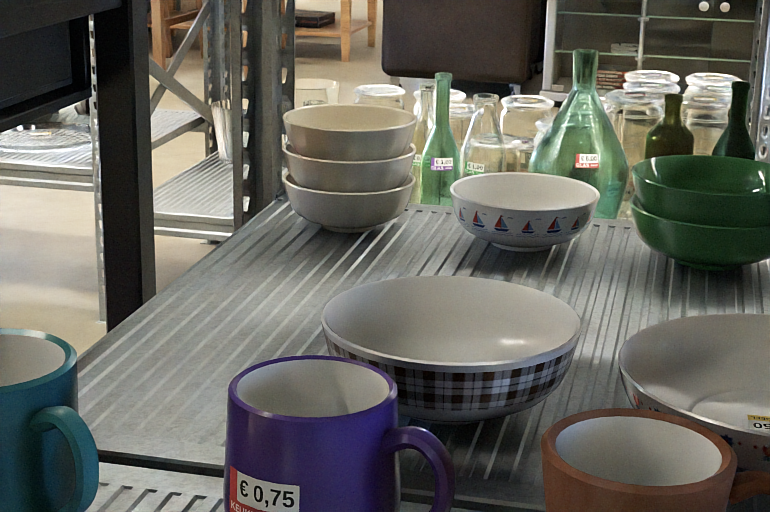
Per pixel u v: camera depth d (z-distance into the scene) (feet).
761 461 2.338
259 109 4.311
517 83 16.348
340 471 1.910
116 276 4.304
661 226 3.562
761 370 2.846
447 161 7.907
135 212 4.224
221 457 2.487
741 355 2.882
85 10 3.794
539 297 2.847
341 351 2.571
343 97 16.458
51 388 2.013
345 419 1.895
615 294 3.443
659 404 2.438
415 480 2.412
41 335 2.178
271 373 2.095
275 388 2.109
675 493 1.778
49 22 3.591
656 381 2.751
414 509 2.307
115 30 4.064
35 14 3.511
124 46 4.072
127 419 2.656
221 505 2.321
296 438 1.891
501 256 3.758
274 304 3.312
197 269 3.569
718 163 3.871
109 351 3.000
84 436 1.960
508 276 3.585
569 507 1.846
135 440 2.549
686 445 1.982
